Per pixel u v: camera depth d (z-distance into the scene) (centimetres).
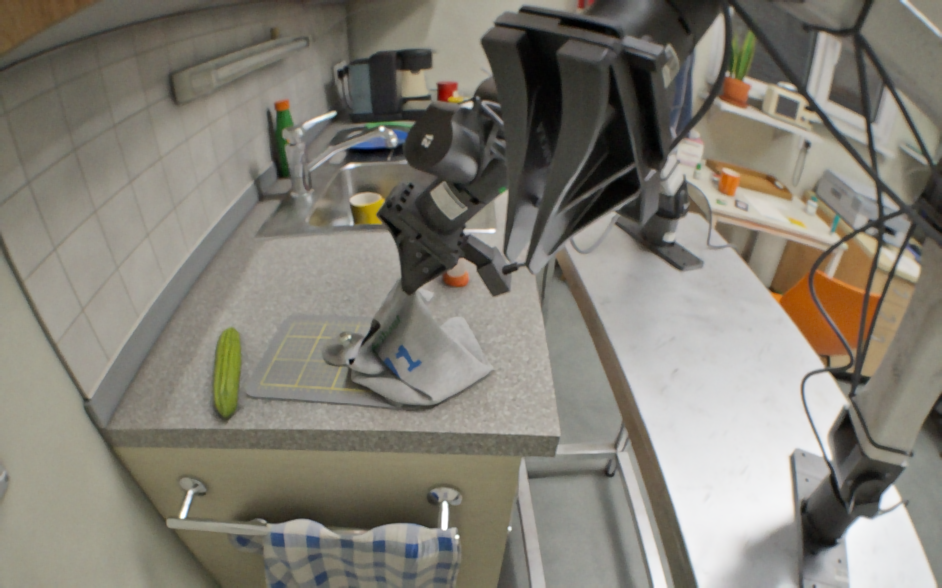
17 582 43.5
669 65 16.2
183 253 76.6
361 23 147.8
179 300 76.7
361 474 65.5
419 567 64.7
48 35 22.3
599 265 75.0
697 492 48.6
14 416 43.3
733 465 50.6
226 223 89.6
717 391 57.6
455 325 67.4
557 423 58.5
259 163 101.2
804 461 49.5
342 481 67.0
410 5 141.0
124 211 57.2
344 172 114.4
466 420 59.0
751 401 56.7
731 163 182.3
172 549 82.3
